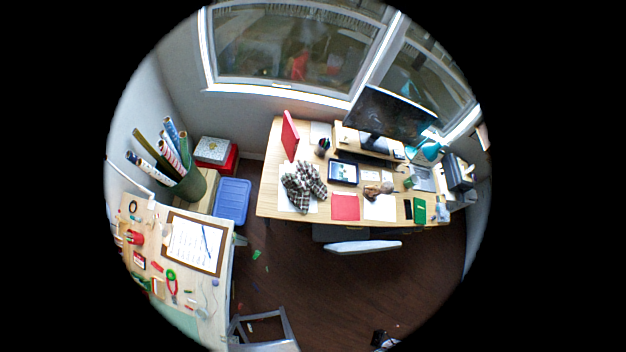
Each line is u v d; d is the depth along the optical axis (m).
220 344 0.417
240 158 1.788
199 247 0.607
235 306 1.189
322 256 1.519
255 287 1.303
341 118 1.172
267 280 1.352
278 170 0.989
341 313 1.292
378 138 1.074
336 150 1.059
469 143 1.066
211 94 0.996
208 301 0.518
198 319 0.461
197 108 1.129
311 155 1.066
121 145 0.559
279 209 0.899
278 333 1.128
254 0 0.458
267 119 1.248
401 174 1.137
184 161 0.869
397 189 1.077
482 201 1.590
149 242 0.552
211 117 1.233
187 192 1.045
